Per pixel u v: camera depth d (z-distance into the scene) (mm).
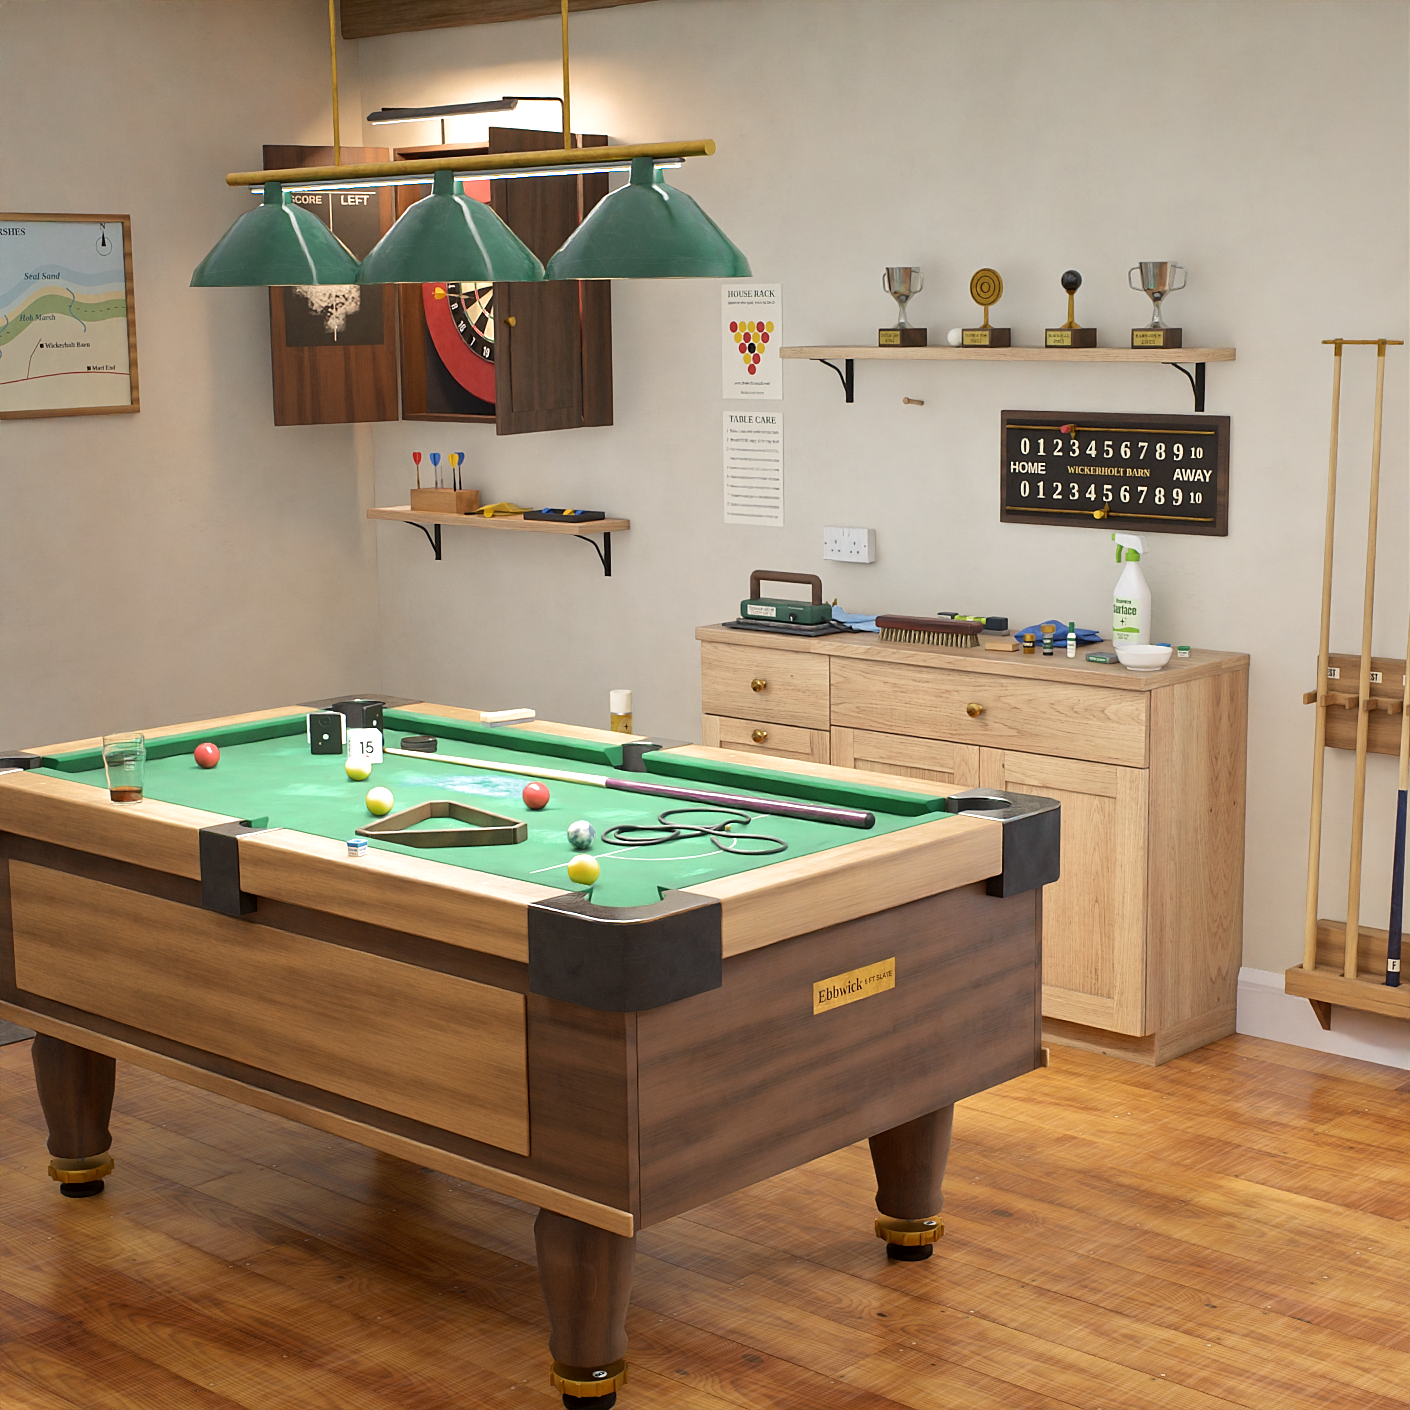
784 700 5947
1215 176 5437
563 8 4015
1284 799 5524
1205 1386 3845
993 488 5959
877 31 6016
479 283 7029
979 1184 4727
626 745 4803
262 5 7062
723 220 6437
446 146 6979
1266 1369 3902
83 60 6655
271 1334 4086
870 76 6049
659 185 3913
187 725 5080
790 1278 4289
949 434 6028
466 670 7367
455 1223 4565
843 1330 4071
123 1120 5164
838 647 5789
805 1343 4023
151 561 6980
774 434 6410
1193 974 5501
